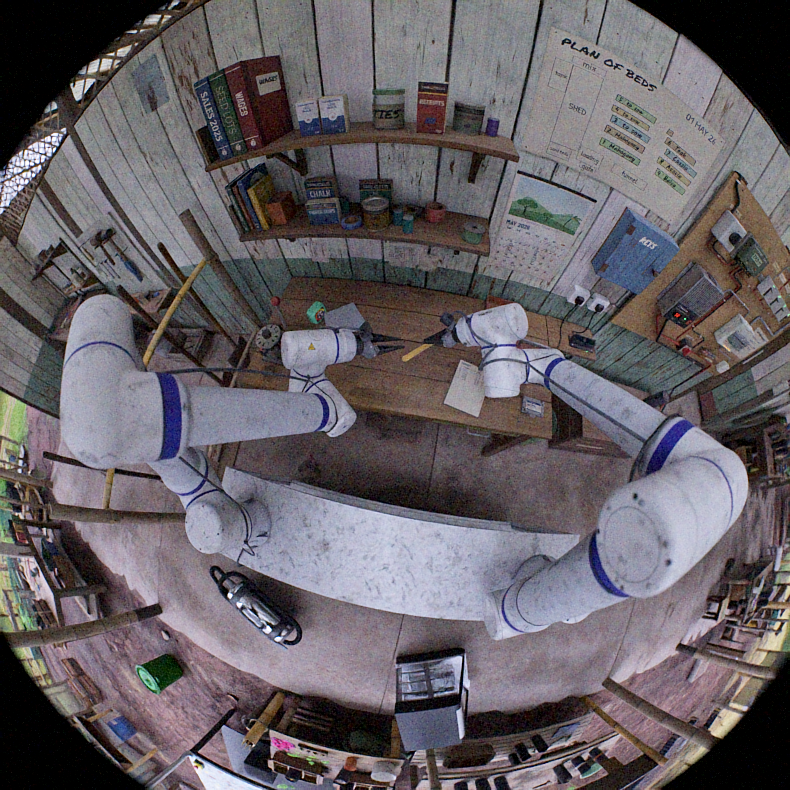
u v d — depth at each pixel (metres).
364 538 0.822
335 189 0.691
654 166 0.320
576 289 0.921
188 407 0.283
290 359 0.607
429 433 1.737
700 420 1.781
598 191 0.518
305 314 1.143
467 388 1.013
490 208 0.736
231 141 0.385
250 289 1.383
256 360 1.061
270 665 1.110
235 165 0.602
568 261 0.841
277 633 1.039
